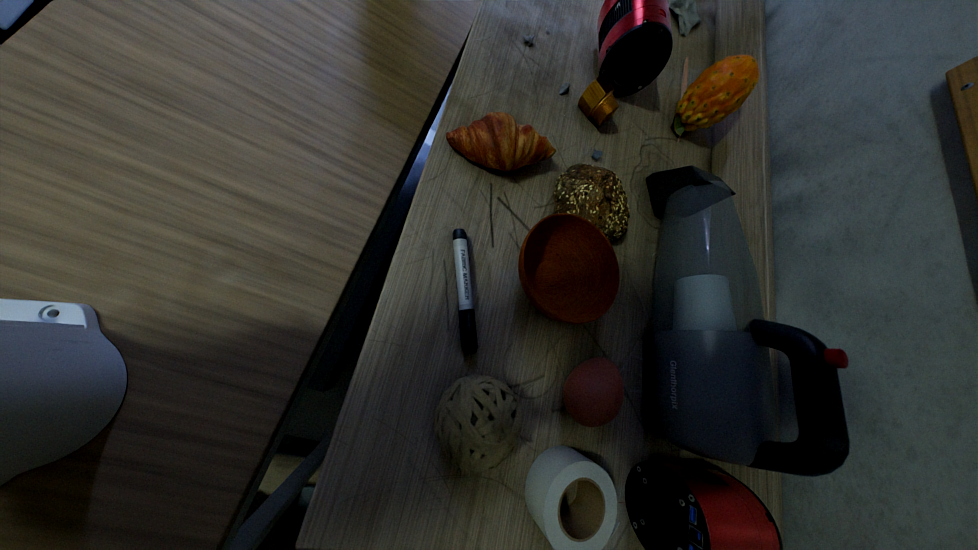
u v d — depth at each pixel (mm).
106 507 249
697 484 242
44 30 291
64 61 292
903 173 259
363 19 413
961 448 196
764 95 397
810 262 305
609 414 239
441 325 262
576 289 301
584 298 292
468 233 287
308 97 368
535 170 329
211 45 340
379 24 420
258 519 420
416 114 414
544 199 326
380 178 380
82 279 269
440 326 262
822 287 290
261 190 331
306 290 329
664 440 323
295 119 358
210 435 280
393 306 251
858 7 329
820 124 332
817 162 324
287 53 368
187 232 302
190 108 322
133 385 268
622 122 393
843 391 256
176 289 290
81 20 303
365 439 226
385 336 245
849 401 251
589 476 242
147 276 285
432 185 283
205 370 287
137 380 269
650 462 274
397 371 243
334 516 211
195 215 306
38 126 277
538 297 283
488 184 305
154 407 270
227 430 285
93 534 244
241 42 352
